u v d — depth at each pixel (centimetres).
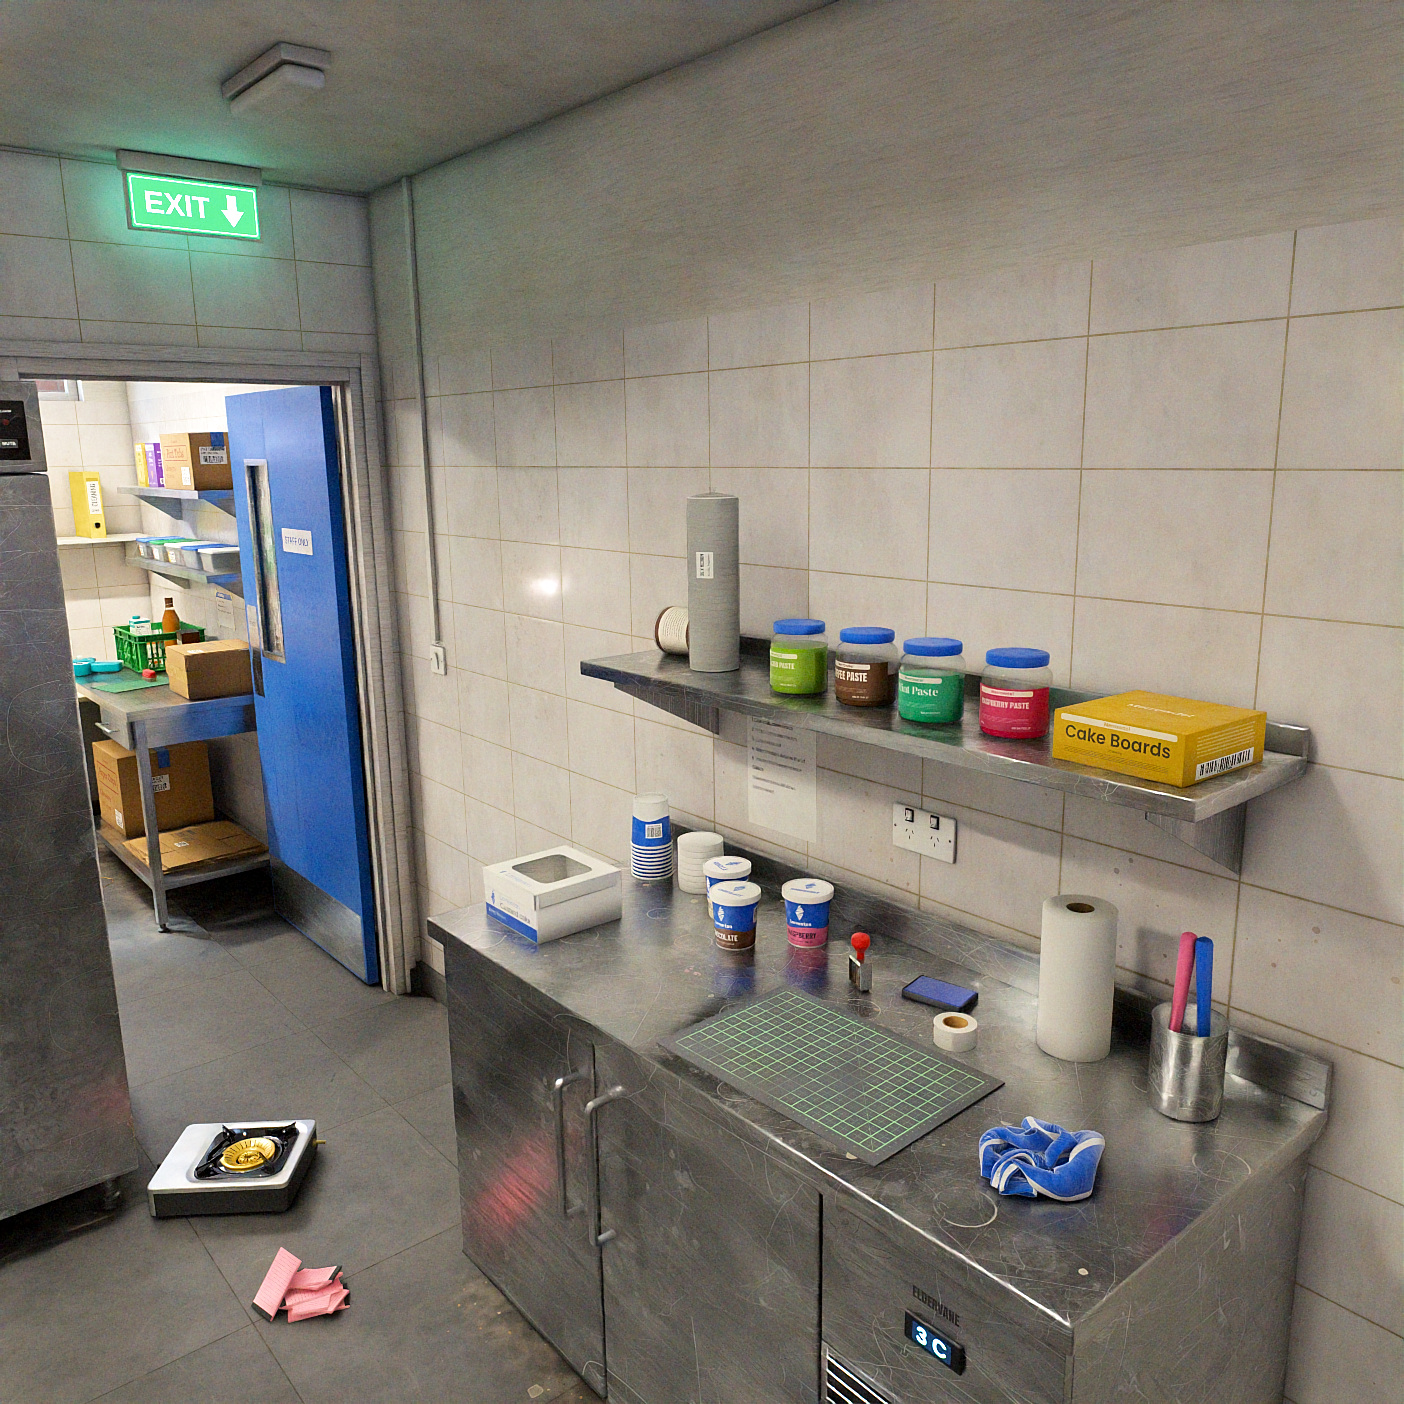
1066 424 182.9
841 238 212.4
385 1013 387.5
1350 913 160.4
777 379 230.2
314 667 401.7
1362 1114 163.2
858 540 219.9
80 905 264.7
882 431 211.6
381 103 261.0
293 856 446.7
